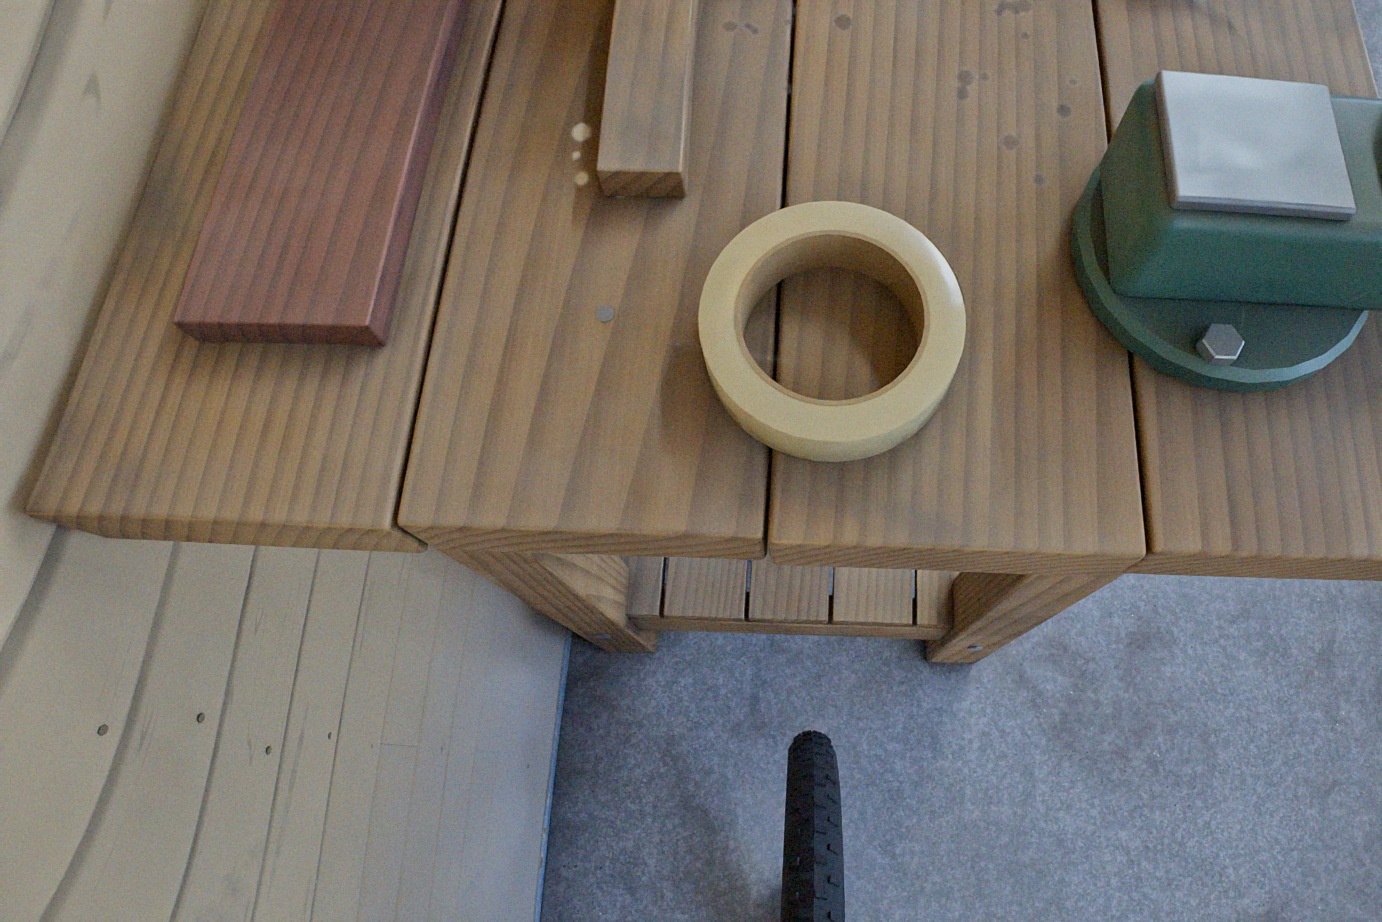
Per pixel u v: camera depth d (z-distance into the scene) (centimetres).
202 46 42.0
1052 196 40.4
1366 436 37.0
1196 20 44.4
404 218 37.8
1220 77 32.6
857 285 38.5
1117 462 36.2
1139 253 33.4
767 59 42.5
